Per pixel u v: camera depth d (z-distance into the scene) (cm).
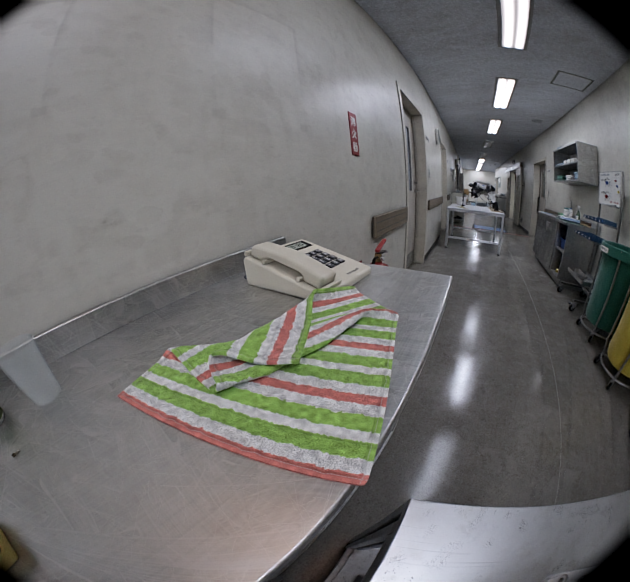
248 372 27.3
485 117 298.8
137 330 40.6
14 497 7.2
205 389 26.5
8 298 24.3
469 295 210.0
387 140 134.3
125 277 42.5
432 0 49.8
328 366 29.3
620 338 69.2
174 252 50.1
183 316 44.7
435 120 299.0
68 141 25.5
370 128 112.0
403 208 172.9
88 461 15.7
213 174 52.3
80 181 30.4
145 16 19.1
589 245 161.9
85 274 35.8
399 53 139.8
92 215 34.3
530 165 413.4
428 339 32.6
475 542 9.4
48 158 24.0
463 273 261.4
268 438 20.2
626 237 96.8
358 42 84.1
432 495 62.9
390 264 178.7
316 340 32.3
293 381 27.3
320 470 16.7
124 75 26.5
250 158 59.3
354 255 123.2
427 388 118.0
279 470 17.3
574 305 152.3
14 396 21.5
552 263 224.2
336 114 84.7
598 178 129.8
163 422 22.1
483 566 6.3
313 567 41.5
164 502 13.4
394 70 132.0
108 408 23.2
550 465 53.3
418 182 256.1
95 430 19.7
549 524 6.9
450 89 215.8
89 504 11.0
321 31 60.8
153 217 44.2
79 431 19.1
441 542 10.8
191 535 10.8
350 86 88.0
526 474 55.5
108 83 25.2
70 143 26.0
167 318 44.3
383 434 19.9
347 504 66.4
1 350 23.2
